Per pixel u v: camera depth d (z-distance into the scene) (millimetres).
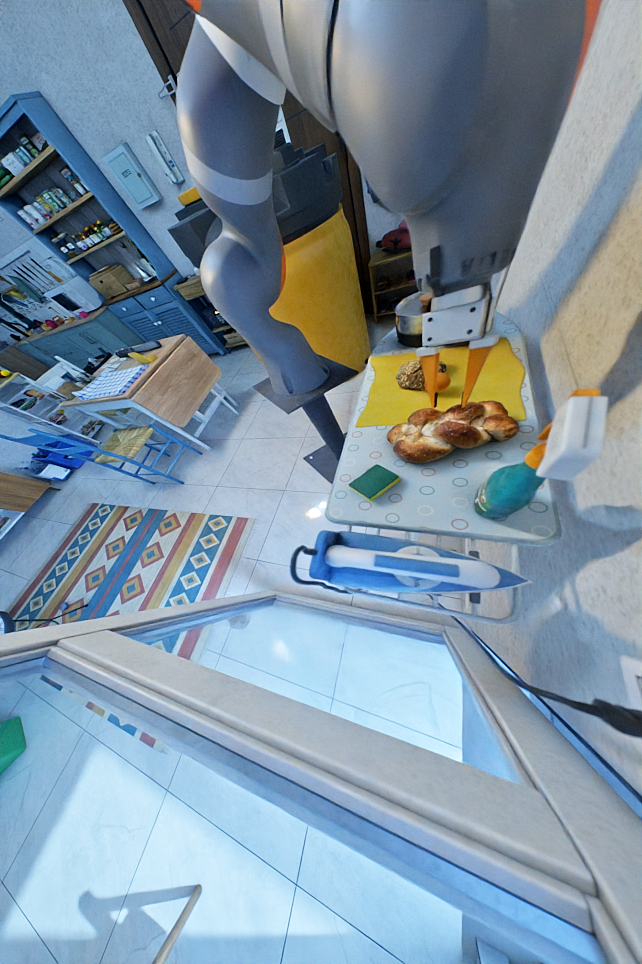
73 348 2966
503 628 570
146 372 1400
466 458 420
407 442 422
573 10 135
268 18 193
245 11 200
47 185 1840
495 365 510
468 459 418
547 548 423
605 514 304
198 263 1250
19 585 1831
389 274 2071
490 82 143
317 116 231
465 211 201
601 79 410
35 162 1601
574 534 357
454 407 403
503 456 402
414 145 169
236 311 586
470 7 127
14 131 1600
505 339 541
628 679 209
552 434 200
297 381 810
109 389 1393
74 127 1554
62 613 1559
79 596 1593
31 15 1222
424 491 411
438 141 163
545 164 190
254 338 669
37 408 2422
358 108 173
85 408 1589
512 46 137
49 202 1844
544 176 609
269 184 395
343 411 1790
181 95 307
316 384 835
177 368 1535
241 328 638
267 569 1306
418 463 442
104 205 1762
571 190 470
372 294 2043
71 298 2424
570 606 350
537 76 147
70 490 2342
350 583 323
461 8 128
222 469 1847
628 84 343
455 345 582
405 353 622
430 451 400
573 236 445
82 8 1185
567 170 494
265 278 555
